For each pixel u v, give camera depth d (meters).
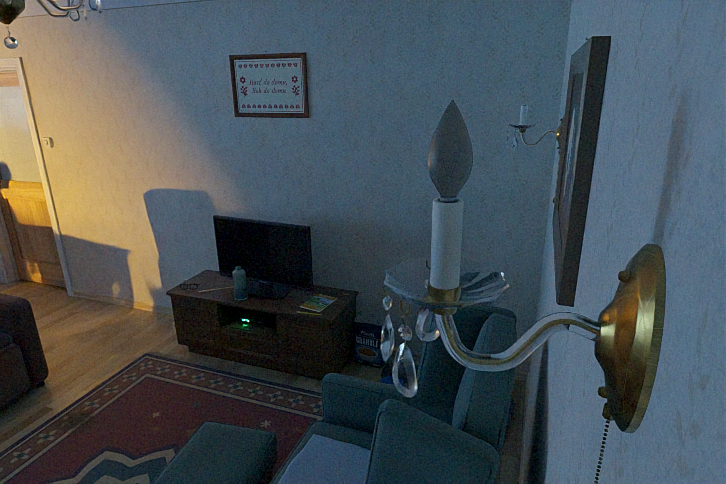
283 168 3.149
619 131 0.544
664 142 0.343
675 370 0.268
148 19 3.153
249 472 1.878
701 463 0.218
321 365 2.922
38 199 4.212
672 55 0.344
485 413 1.143
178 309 3.202
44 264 4.463
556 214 1.260
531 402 2.186
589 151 0.752
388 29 2.647
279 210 3.261
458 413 1.238
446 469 1.091
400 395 1.928
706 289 0.235
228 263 3.207
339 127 2.925
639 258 0.331
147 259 3.841
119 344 3.486
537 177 2.618
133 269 3.932
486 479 1.056
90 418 2.702
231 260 3.188
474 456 1.054
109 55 3.352
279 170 3.164
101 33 3.317
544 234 2.700
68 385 3.012
